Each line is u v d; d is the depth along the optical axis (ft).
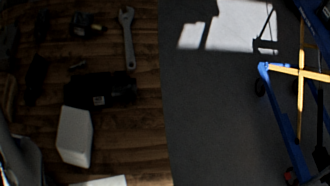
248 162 5.093
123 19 1.833
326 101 7.740
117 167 1.229
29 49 1.010
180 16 6.508
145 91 1.657
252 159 5.188
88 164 1.069
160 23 5.953
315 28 4.426
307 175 4.796
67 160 0.960
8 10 0.724
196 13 6.936
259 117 5.971
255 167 5.109
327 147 6.573
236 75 6.372
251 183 4.835
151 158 1.414
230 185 4.570
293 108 6.772
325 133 6.857
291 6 9.914
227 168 4.755
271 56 7.590
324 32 4.533
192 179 4.221
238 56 6.823
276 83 6.999
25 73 0.905
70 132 0.968
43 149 0.854
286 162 5.600
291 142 5.083
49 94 1.068
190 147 4.576
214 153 4.795
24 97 0.779
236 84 6.194
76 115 1.049
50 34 1.263
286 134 5.141
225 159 4.850
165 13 6.256
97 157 1.165
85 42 1.509
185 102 5.096
